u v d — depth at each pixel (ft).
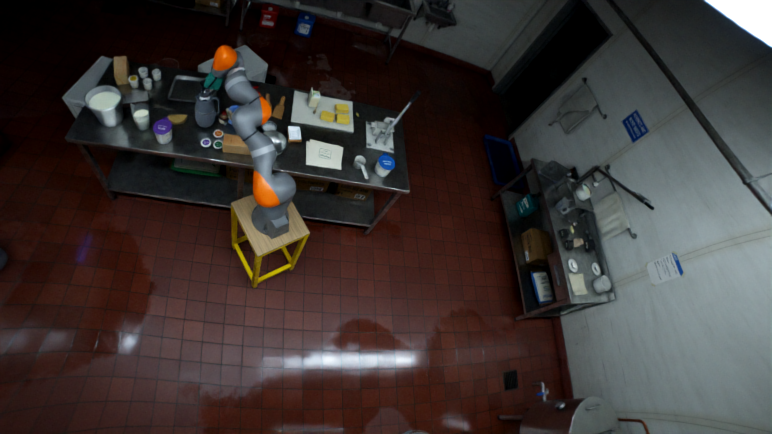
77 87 7.570
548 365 10.936
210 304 7.976
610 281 9.782
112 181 7.608
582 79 11.548
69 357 6.125
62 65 9.046
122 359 6.516
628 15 9.877
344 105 8.607
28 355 5.911
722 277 6.897
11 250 6.557
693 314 7.330
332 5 12.258
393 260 10.602
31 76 8.525
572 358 10.701
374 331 9.331
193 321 7.611
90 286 6.881
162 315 7.348
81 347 6.283
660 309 8.134
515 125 16.863
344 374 8.467
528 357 10.788
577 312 10.939
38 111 8.148
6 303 6.141
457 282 11.114
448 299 10.692
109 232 7.611
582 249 10.266
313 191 9.883
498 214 13.305
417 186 12.344
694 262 7.491
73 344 6.249
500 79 16.935
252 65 10.273
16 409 5.562
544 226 13.154
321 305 9.118
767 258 6.300
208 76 5.884
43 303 6.354
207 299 8.000
